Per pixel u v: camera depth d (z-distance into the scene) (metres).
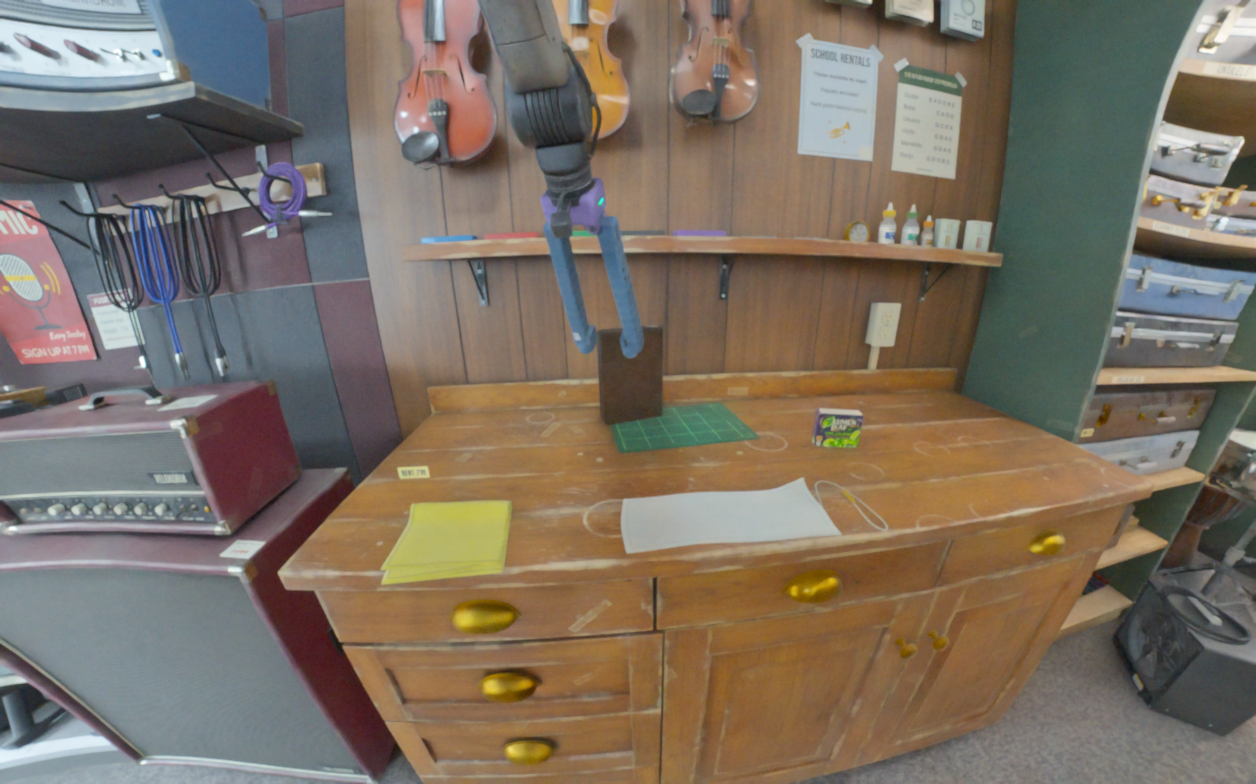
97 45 0.421
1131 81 0.565
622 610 0.543
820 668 0.650
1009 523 0.543
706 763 0.739
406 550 0.479
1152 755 0.781
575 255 0.886
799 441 0.793
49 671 0.593
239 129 0.605
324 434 0.966
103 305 0.757
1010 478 0.631
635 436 0.820
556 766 0.682
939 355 1.076
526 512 0.576
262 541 0.602
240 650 0.613
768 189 0.876
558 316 0.931
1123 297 0.749
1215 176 0.650
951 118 0.846
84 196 0.666
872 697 0.711
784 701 0.675
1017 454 0.714
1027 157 0.824
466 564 0.460
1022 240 0.881
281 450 0.734
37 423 0.502
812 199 0.893
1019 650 0.743
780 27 0.751
